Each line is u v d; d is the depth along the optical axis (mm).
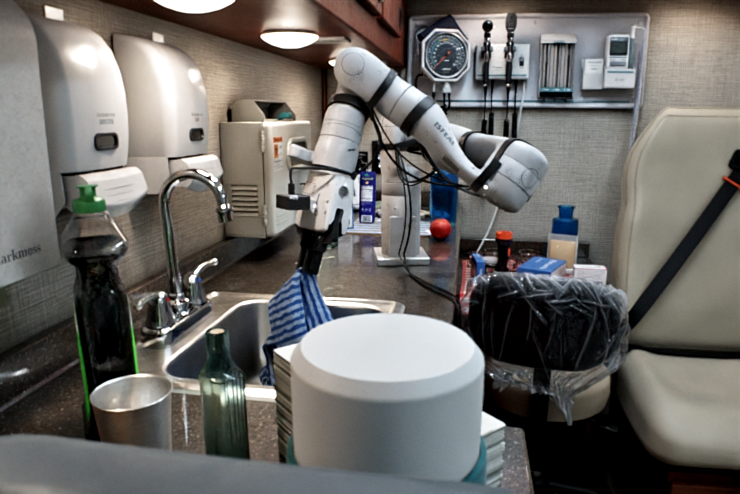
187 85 922
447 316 982
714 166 1836
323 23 1080
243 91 1404
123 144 755
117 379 549
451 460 238
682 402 1533
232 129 1269
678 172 1856
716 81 1926
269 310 966
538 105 2016
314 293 966
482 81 2038
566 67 1949
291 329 939
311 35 1172
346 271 1265
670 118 1839
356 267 1299
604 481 1965
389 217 1312
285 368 543
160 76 872
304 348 258
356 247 1495
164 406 518
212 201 1258
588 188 2076
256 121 1303
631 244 1873
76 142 663
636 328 1881
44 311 755
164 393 553
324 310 966
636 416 1614
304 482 162
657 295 1844
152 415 506
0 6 536
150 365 779
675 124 1838
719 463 1434
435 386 228
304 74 1912
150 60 868
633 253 1871
